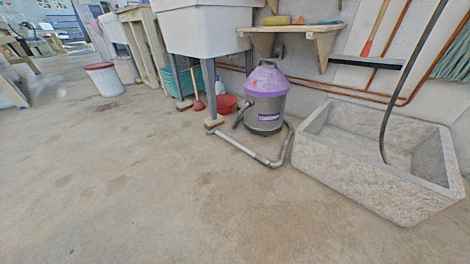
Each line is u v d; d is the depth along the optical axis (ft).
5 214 2.453
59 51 21.881
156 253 1.948
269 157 3.229
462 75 2.101
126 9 5.004
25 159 3.500
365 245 1.924
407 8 2.302
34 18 33.563
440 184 1.803
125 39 6.670
